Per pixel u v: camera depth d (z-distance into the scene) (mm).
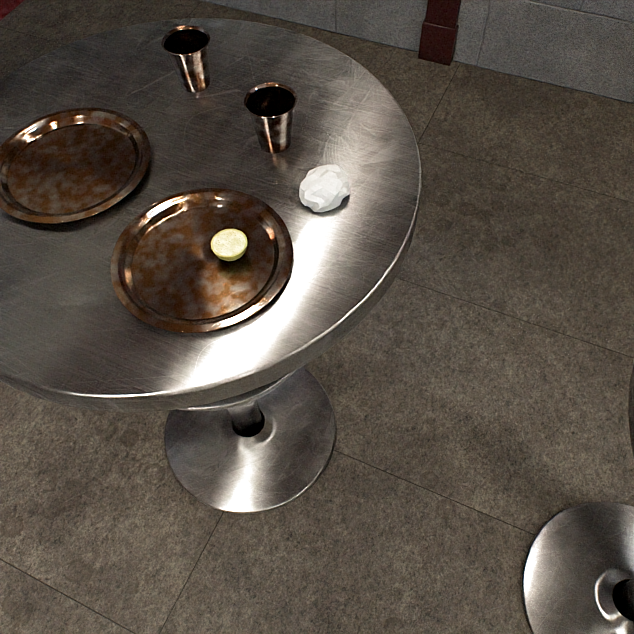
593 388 1730
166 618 1465
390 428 1692
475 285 1928
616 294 1890
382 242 771
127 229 784
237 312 712
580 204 2084
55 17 2781
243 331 711
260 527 1567
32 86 959
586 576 1443
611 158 2190
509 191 2127
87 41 1015
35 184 846
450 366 1784
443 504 1579
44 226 807
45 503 1621
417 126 2315
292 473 1608
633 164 2170
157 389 676
